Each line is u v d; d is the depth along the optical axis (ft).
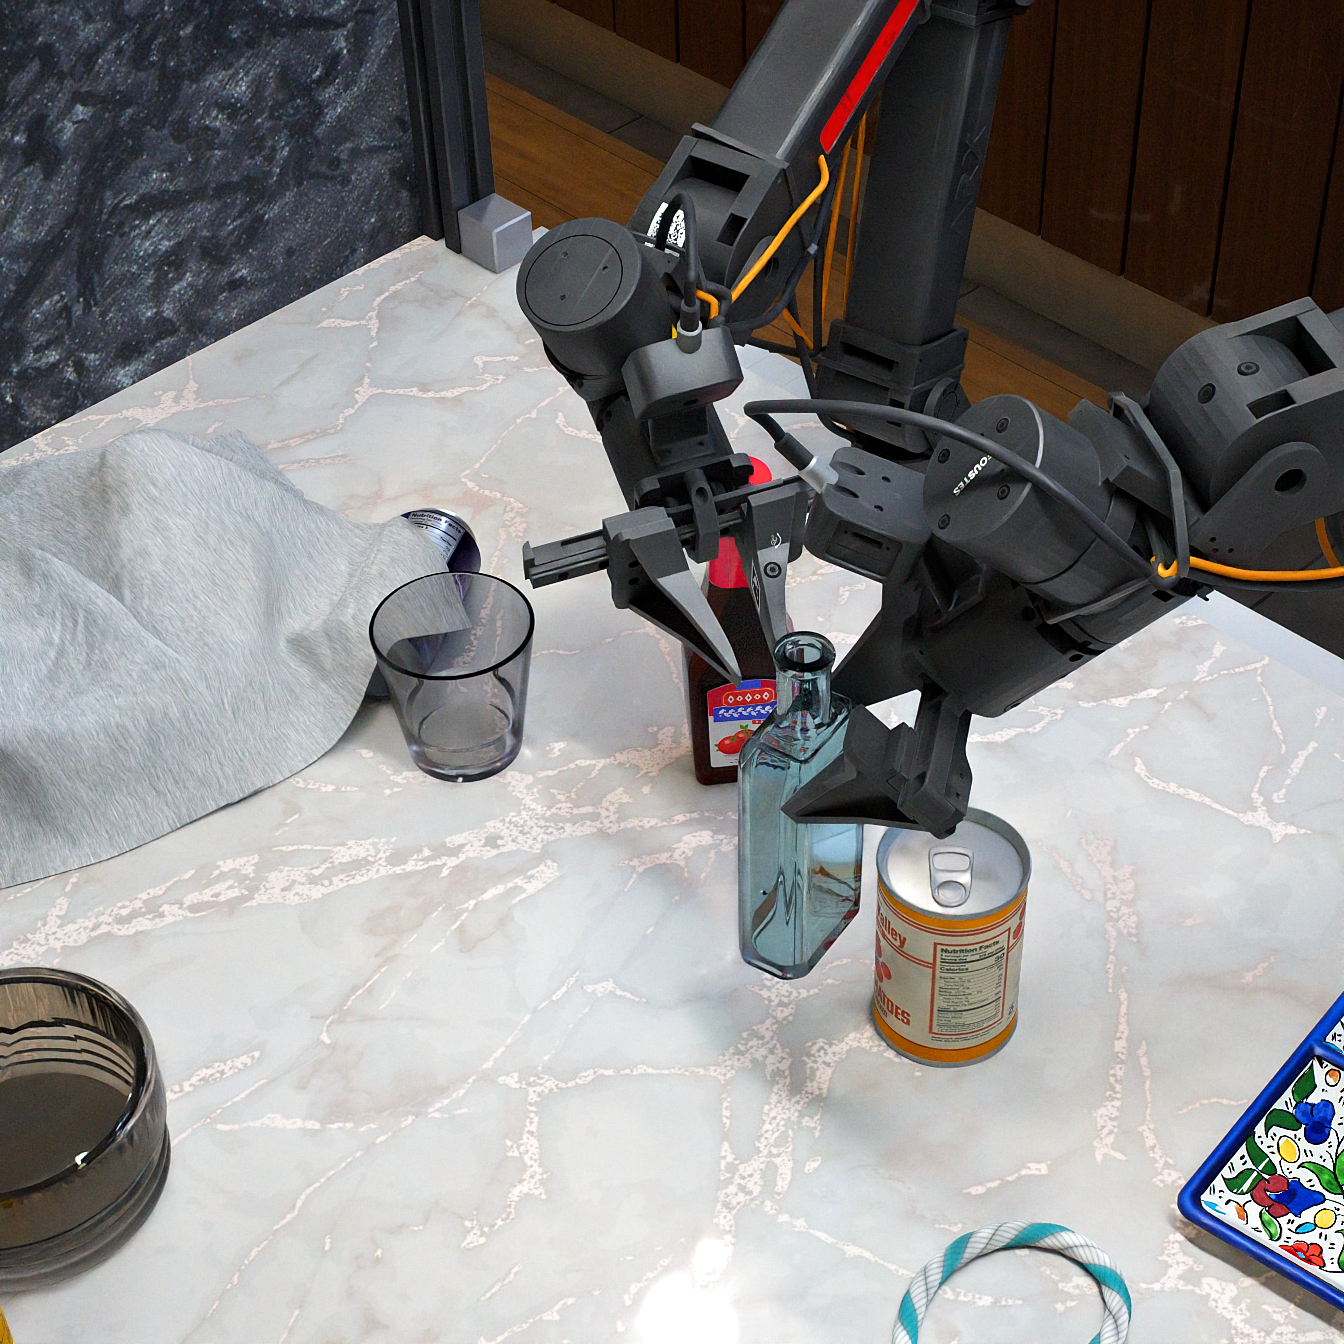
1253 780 4.497
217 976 4.227
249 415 5.430
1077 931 4.241
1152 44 8.727
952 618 3.376
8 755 4.395
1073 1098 3.978
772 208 4.023
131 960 4.261
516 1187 3.884
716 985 4.177
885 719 4.647
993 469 3.127
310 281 5.763
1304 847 4.370
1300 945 4.202
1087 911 4.274
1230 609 4.863
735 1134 3.946
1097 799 4.474
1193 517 3.158
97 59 5.063
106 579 4.691
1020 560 3.145
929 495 3.204
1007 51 9.259
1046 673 3.355
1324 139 8.382
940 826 3.364
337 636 4.622
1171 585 3.152
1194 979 4.154
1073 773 4.525
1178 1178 3.856
